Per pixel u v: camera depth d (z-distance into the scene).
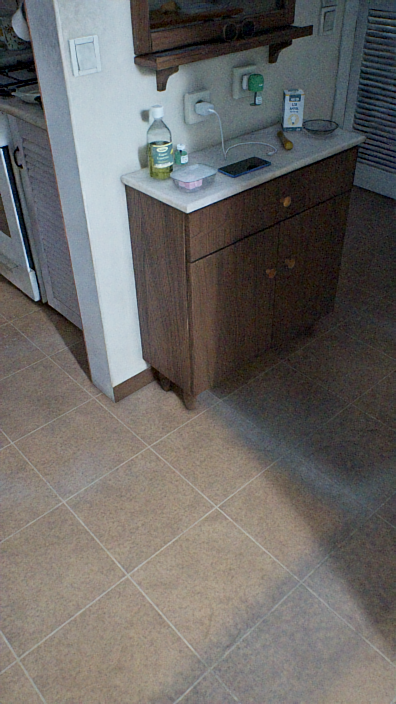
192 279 1.679
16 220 2.337
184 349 1.867
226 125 1.883
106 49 1.488
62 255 2.275
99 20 1.441
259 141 1.890
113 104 1.573
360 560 1.615
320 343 2.389
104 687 1.371
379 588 1.549
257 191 1.693
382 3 3.018
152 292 1.864
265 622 1.484
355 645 1.434
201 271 1.688
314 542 1.662
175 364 1.955
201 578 1.583
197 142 1.834
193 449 1.950
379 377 2.215
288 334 2.184
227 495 1.798
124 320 1.976
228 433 2.004
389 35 3.069
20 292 2.747
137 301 1.967
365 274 2.807
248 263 1.821
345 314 2.548
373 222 3.241
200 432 2.010
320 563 1.610
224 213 1.641
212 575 1.589
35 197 2.242
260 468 1.879
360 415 2.058
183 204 1.526
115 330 1.969
